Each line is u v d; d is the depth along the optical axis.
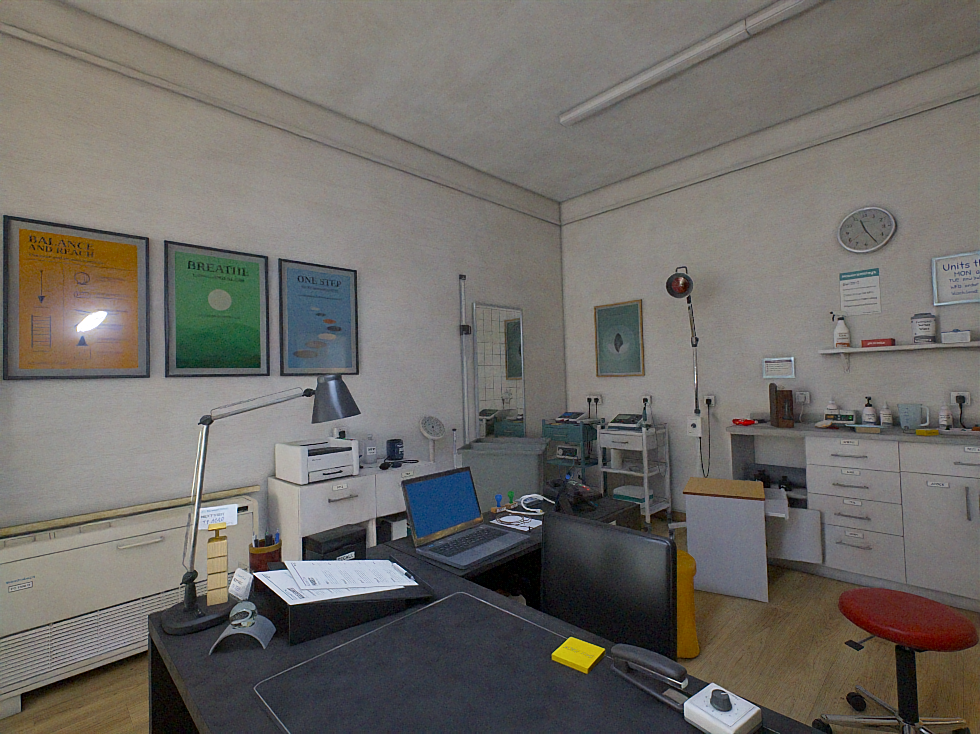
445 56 2.667
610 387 4.517
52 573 1.939
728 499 2.682
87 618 2.015
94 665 2.021
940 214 2.881
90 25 2.291
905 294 2.996
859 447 2.728
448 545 1.512
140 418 2.364
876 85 3.060
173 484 2.450
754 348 3.620
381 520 3.007
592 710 0.760
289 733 0.728
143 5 2.252
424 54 2.646
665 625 1.119
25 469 2.069
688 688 0.811
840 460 2.792
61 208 2.188
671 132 3.578
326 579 1.148
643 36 2.556
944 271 2.862
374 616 1.077
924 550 2.530
